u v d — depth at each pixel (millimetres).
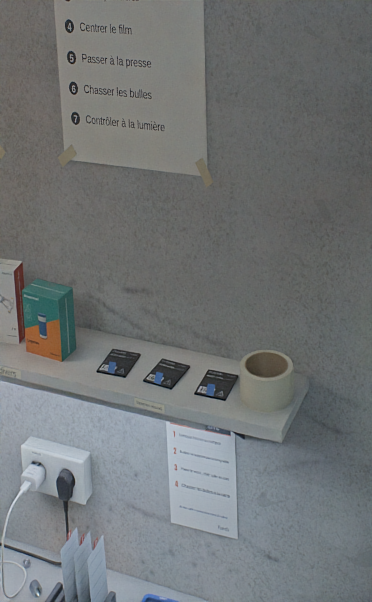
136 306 1936
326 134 1679
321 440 1858
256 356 1784
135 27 1757
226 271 1833
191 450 1981
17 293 1925
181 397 1777
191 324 1898
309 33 1639
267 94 1700
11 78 1897
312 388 1833
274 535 1965
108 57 1797
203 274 1855
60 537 2198
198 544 2048
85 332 1982
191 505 2022
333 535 1910
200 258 1847
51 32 1832
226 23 1691
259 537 1981
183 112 1770
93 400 1853
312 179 1712
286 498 1928
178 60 1744
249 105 1719
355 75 1629
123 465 2066
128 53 1779
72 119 1867
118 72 1798
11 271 1903
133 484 2071
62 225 1950
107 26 1779
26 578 2148
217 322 1873
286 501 1930
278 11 1649
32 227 1980
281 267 1786
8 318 1939
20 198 1971
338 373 1803
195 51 1727
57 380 1848
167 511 2056
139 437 2028
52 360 1896
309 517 1920
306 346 1813
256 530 1979
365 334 1759
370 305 1738
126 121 1822
